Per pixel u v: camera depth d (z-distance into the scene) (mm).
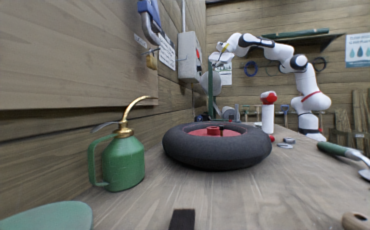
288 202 201
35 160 176
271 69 2179
